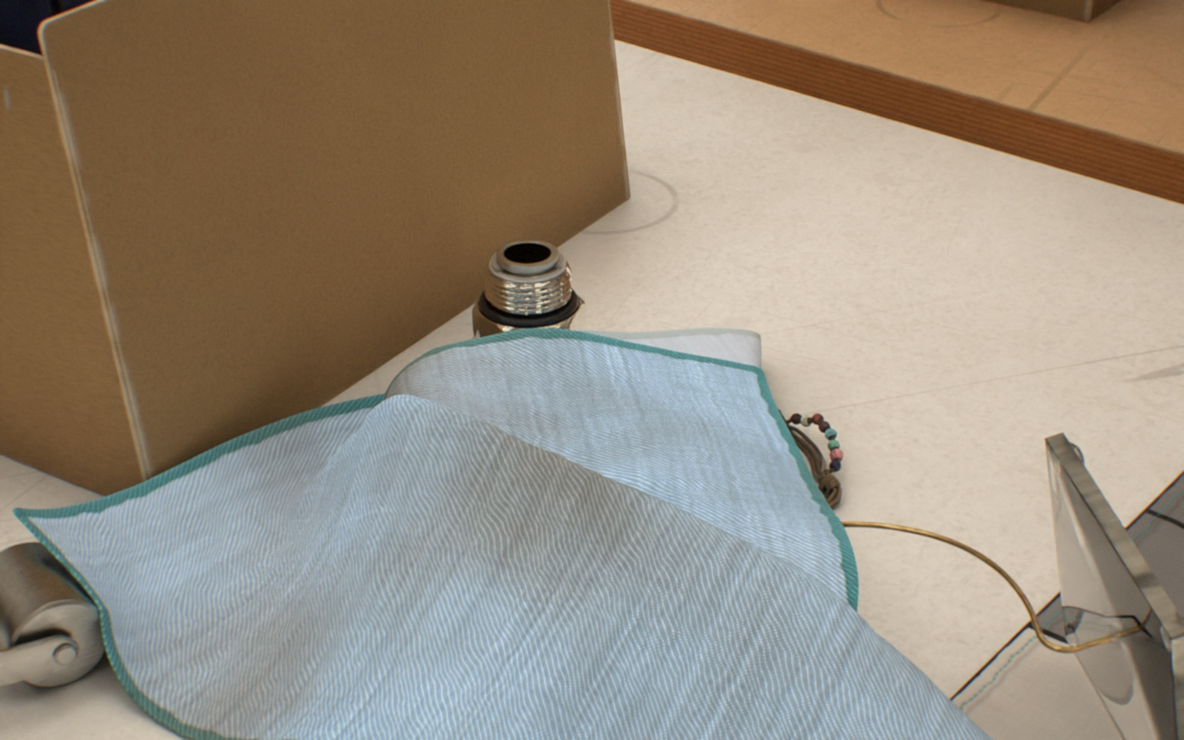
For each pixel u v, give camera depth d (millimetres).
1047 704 652
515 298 765
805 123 1057
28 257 717
